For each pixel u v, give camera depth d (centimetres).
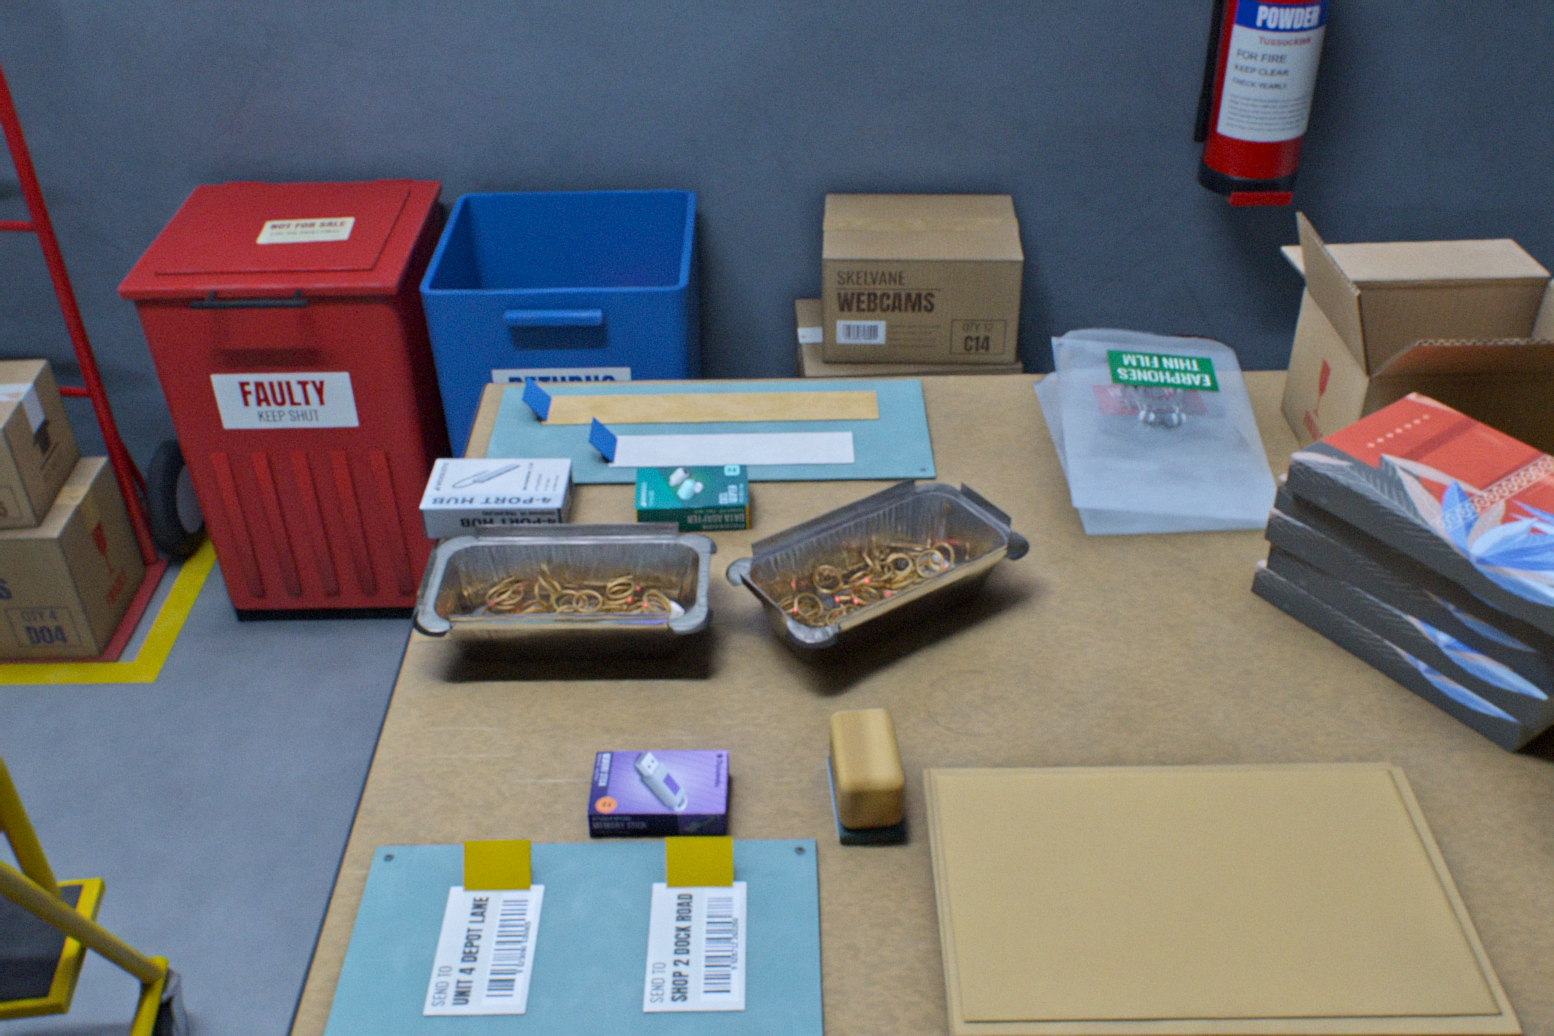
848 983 84.4
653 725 101.8
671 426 132.4
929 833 92.2
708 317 258.9
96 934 157.0
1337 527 103.8
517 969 84.8
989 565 110.2
